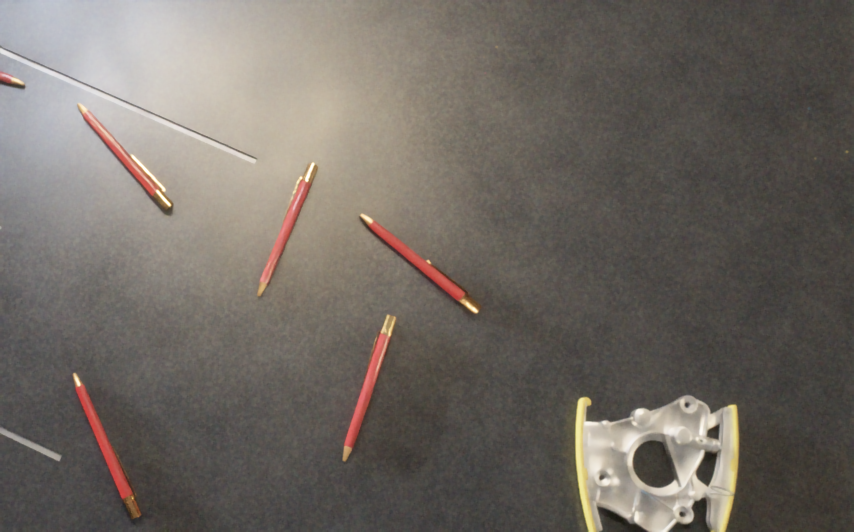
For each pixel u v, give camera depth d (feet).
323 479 2.798
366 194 3.012
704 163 3.046
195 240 2.971
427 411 2.849
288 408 2.848
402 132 3.063
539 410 2.852
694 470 2.780
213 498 2.783
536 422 2.843
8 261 2.950
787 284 2.952
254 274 2.946
